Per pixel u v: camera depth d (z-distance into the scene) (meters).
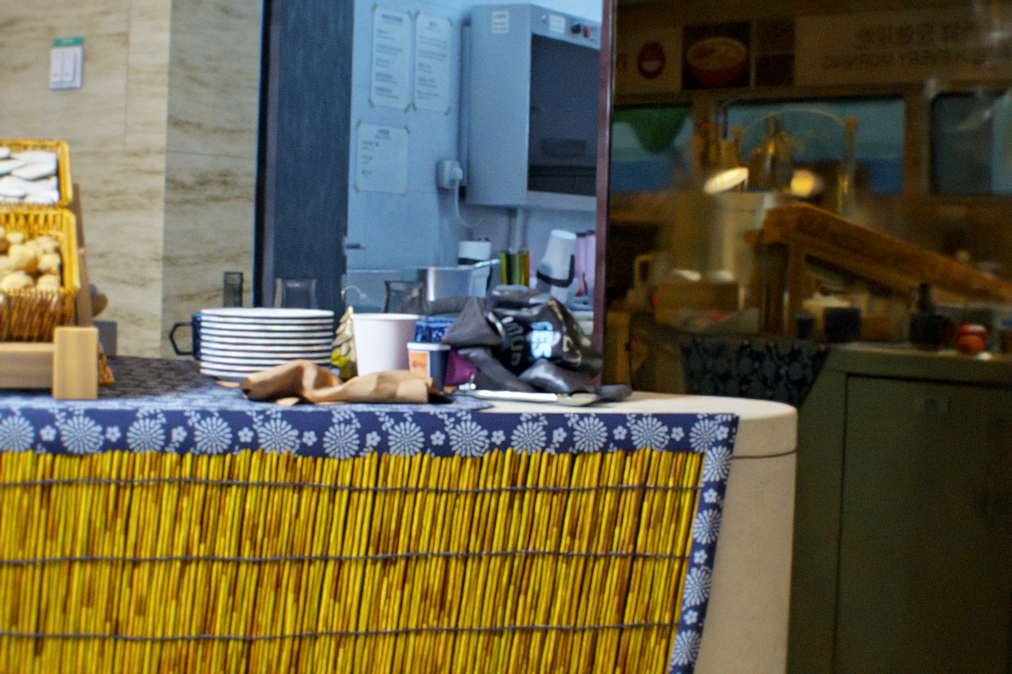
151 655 1.815
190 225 3.708
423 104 5.692
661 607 1.966
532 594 1.919
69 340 1.875
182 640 1.828
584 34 6.075
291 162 4.123
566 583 1.928
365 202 5.442
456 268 5.386
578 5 6.578
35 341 1.905
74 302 2.086
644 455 1.955
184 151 3.677
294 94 4.125
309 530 1.855
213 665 1.830
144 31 3.646
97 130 3.715
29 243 2.106
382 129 5.498
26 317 1.889
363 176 5.422
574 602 1.930
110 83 3.694
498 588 1.909
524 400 2.096
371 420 1.869
